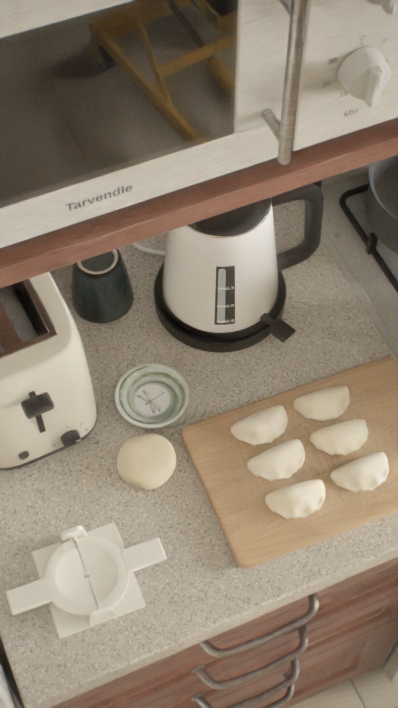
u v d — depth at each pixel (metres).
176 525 1.260
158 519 1.264
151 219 0.907
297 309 1.432
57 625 1.190
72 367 1.187
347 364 1.384
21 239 0.870
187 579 1.223
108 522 1.261
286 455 1.271
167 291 1.375
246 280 1.302
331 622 1.551
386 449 1.298
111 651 1.177
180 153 0.867
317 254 1.484
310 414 1.316
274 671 1.649
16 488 1.285
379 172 1.526
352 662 1.881
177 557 1.238
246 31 0.787
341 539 1.251
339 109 0.907
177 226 0.929
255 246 1.265
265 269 1.316
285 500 1.240
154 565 1.232
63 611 1.193
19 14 0.690
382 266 1.481
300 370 1.379
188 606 1.205
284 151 0.852
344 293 1.447
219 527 1.258
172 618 1.198
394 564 1.435
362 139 0.959
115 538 1.247
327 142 0.956
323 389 1.323
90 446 1.317
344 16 0.818
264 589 1.217
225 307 1.330
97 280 1.351
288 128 0.829
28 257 0.884
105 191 0.866
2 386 1.153
